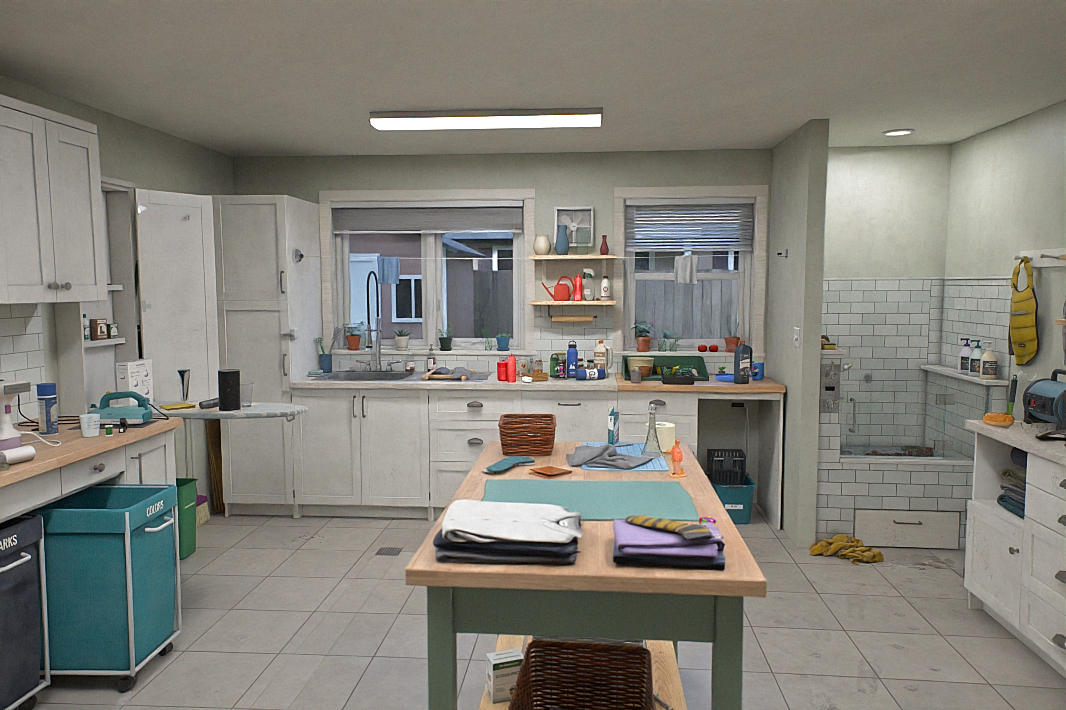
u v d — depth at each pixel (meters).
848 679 2.983
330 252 5.416
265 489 4.994
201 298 4.350
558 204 5.265
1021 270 4.205
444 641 1.762
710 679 2.974
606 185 5.227
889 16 2.610
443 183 5.317
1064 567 2.893
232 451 4.989
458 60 3.081
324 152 5.239
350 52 2.979
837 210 5.119
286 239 4.832
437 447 4.866
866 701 2.830
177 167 4.716
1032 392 3.398
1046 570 3.004
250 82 3.430
